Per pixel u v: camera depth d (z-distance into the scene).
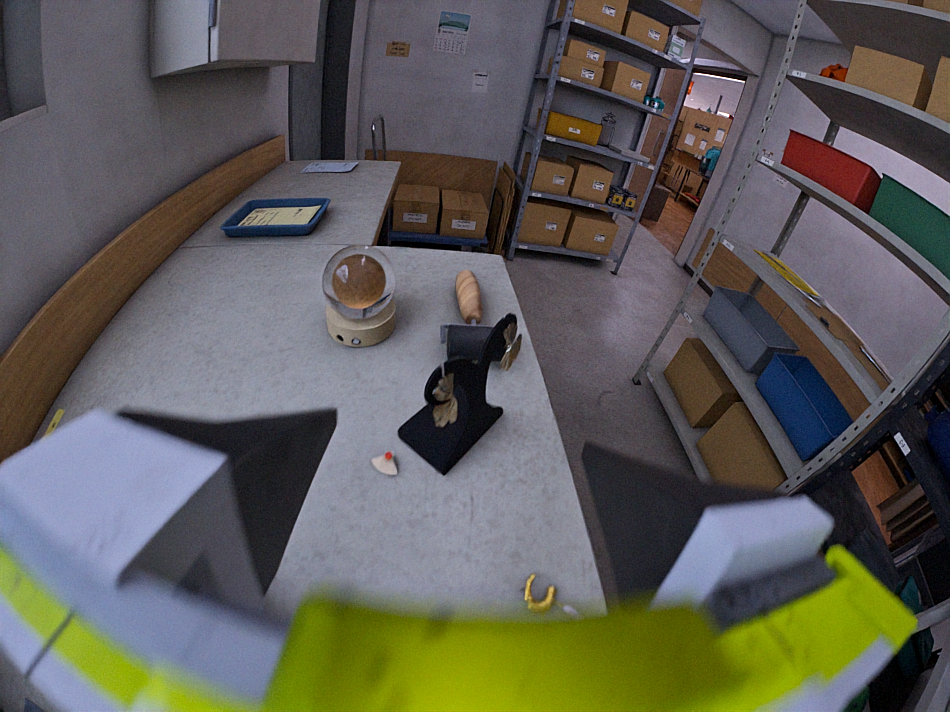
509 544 0.241
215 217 0.558
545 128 1.846
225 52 0.309
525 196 2.071
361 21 1.341
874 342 1.203
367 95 1.809
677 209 5.247
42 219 0.171
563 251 2.388
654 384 1.519
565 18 1.290
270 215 0.557
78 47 0.117
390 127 1.992
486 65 1.764
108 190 0.278
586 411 1.489
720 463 1.114
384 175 0.836
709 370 1.261
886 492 1.276
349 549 0.216
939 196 0.629
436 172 2.260
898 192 0.419
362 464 0.269
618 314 2.135
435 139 2.097
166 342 0.311
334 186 0.734
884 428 0.472
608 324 2.026
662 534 0.062
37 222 0.164
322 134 1.597
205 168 0.525
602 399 1.558
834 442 0.624
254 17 0.334
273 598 0.175
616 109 2.010
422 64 1.716
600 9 1.269
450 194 2.243
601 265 2.638
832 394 0.854
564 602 0.210
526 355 0.401
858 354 0.653
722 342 1.197
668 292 2.553
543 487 0.282
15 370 0.145
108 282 0.298
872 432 0.507
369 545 0.222
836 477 0.749
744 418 1.026
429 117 1.982
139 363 0.280
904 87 0.272
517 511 0.262
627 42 1.396
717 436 1.148
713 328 1.255
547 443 0.316
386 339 0.382
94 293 0.272
